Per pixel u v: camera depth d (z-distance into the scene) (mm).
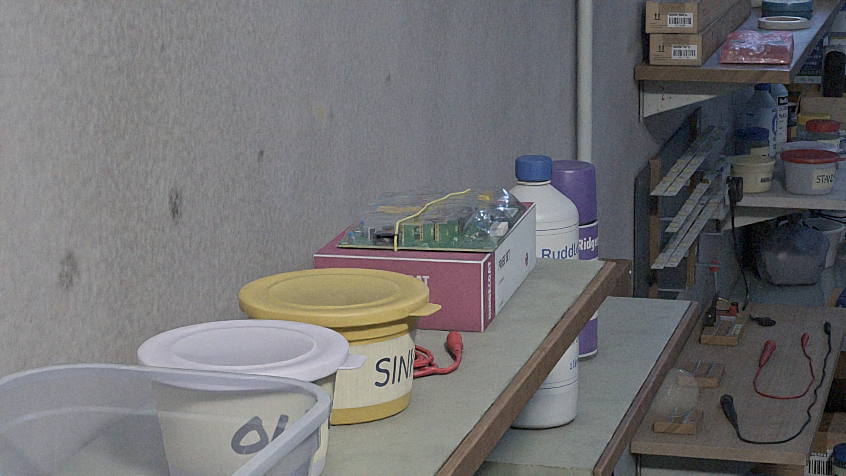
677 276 3438
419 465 1151
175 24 1303
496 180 2171
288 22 1511
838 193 3860
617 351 2060
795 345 3572
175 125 1311
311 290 1252
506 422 1268
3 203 1087
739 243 4329
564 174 1986
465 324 1420
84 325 1192
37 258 1129
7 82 1085
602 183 2766
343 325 1196
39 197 1128
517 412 1297
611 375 1979
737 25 3360
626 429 1824
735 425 3130
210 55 1364
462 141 2024
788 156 3851
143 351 1121
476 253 1431
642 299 2259
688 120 3483
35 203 1124
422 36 1865
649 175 3106
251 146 1447
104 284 1217
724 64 2965
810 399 3267
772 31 3324
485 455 1218
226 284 1412
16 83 1095
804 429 3121
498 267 1461
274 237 1503
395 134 1795
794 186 3856
